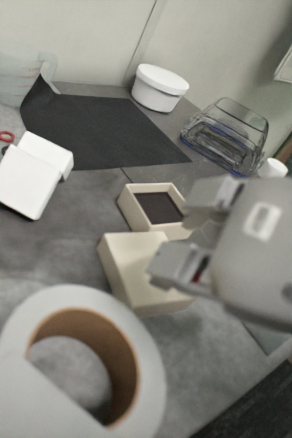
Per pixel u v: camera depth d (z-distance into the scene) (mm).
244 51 892
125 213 389
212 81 914
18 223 338
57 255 319
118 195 425
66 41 633
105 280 310
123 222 385
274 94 1123
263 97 1100
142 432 170
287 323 134
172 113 709
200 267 194
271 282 143
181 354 266
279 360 282
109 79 743
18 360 187
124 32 678
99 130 547
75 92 649
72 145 489
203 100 953
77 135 517
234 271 155
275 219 162
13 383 175
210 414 228
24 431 156
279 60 1000
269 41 914
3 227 328
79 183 422
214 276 162
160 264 207
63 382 224
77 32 631
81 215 375
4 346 192
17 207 330
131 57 729
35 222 346
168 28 721
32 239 326
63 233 345
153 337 273
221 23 782
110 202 408
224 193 213
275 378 1131
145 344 218
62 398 175
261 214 168
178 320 294
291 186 172
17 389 173
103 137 531
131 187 396
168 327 285
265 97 1107
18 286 279
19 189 334
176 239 380
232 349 281
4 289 273
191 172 523
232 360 272
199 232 405
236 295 150
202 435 914
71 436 160
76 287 242
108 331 231
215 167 562
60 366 233
